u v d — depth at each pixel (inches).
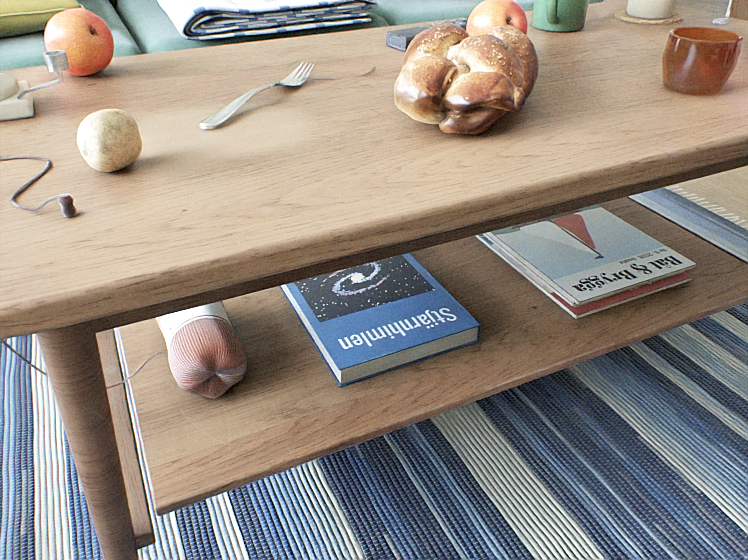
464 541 30.72
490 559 29.92
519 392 39.25
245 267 15.96
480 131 22.28
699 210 59.29
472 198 18.27
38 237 16.51
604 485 33.38
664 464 34.51
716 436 36.16
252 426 26.40
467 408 38.15
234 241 16.25
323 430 26.18
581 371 40.81
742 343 43.03
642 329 31.61
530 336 31.22
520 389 39.47
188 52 32.37
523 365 29.44
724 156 22.09
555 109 24.57
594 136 22.16
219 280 15.83
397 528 31.35
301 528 31.38
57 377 17.58
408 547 30.48
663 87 26.80
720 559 29.82
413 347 29.20
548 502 32.53
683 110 24.35
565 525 31.40
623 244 36.42
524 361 29.67
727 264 36.57
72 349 17.21
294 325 32.11
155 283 15.11
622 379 40.17
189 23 47.17
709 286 34.72
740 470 34.14
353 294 32.45
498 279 35.46
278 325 32.12
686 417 37.40
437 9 57.01
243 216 17.39
